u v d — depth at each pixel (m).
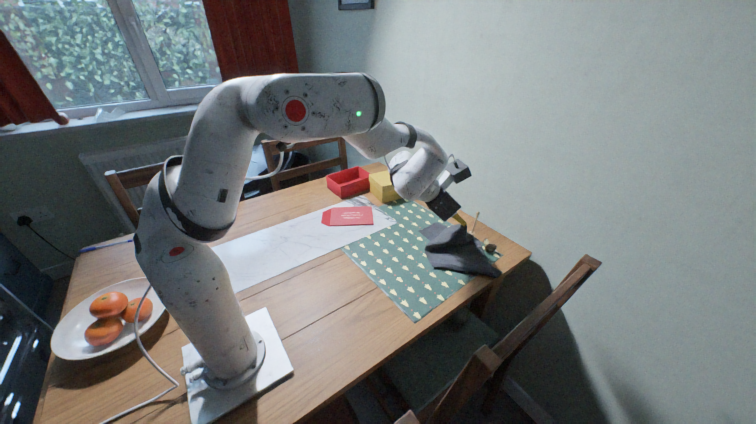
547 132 0.755
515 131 0.827
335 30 1.428
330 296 0.744
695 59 0.508
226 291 0.461
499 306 1.113
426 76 1.036
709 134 0.523
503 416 1.157
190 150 0.370
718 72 0.492
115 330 0.617
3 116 1.286
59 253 1.712
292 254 0.873
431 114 1.077
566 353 0.930
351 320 0.685
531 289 0.962
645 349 0.731
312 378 0.574
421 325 0.674
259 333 0.644
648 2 0.532
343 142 1.429
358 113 0.394
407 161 0.656
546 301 0.535
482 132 0.919
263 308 0.700
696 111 0.527
